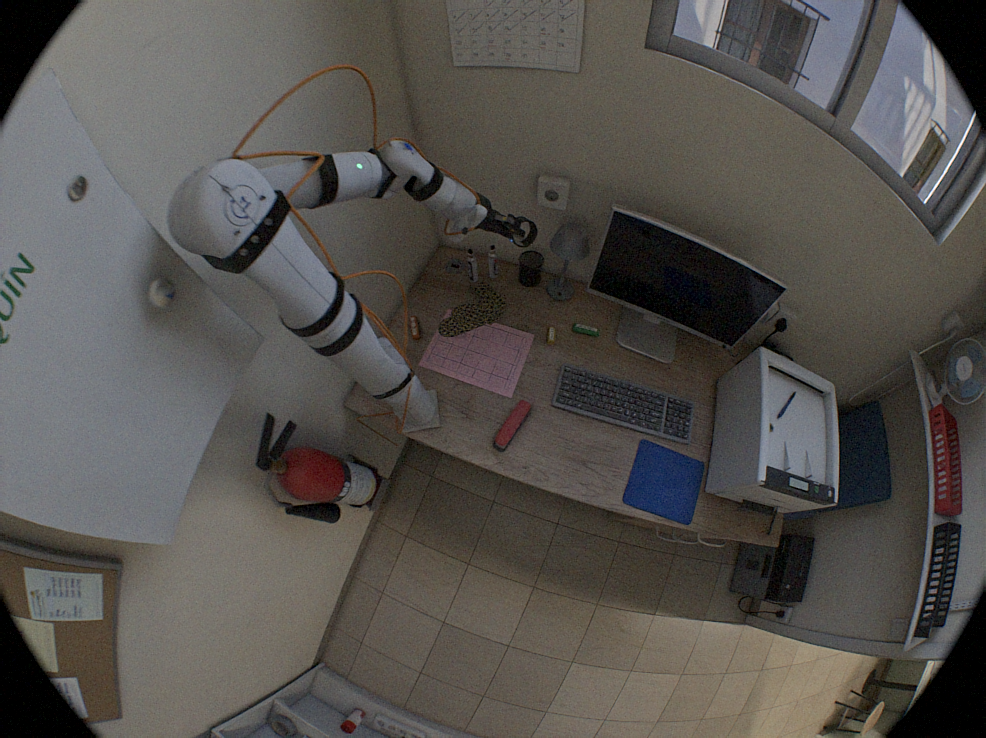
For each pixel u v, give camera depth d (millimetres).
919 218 216
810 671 607
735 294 627
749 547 1100
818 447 539
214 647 392
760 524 642
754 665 799
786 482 487
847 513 684
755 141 414
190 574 373
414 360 934
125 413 184
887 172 233
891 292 402
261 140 356
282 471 547
